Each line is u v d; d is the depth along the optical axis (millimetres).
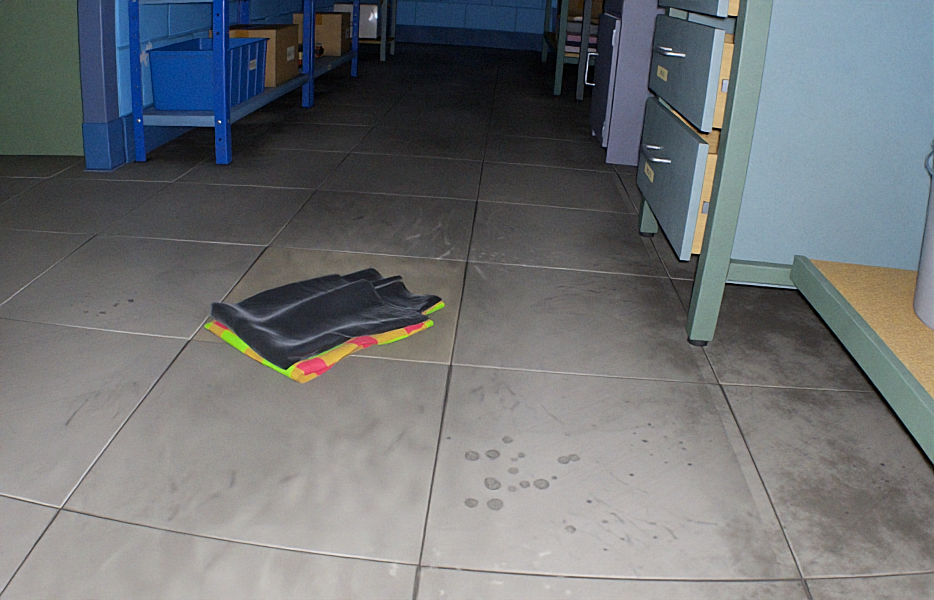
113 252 1353
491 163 2137
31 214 1535
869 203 1077
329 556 690
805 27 971
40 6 1839
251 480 784
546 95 3443
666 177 1294
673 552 723
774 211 1094
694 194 1117
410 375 1020
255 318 1089
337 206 1682
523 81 3848
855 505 793
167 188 1751
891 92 999
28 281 1205
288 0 3306
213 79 1869
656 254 1532
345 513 751
